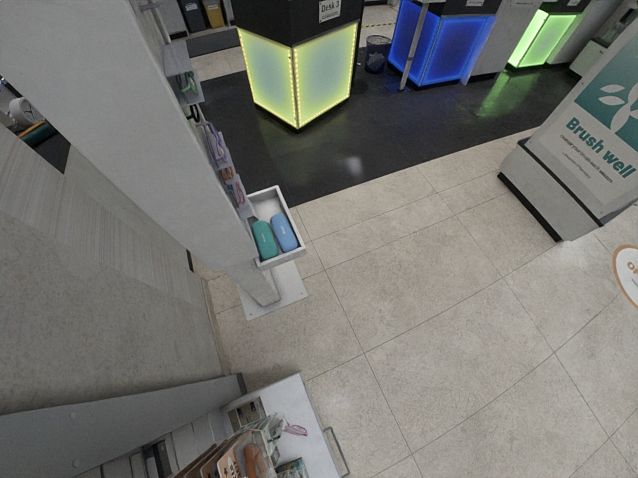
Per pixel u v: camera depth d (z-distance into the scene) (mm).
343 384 1095
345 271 1363
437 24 1708
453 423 1006
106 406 352
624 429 939
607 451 902
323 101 1852
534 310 1245
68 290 431
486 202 1601
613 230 1501
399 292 1305
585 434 942
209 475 257
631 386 1027
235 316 1242
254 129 1943
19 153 398
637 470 864
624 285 1300
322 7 1251
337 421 1022
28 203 394
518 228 1502
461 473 908
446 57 1994
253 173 1711
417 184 1668
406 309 1261
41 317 351
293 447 768
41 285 373
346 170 1725
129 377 505
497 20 1767
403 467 930
